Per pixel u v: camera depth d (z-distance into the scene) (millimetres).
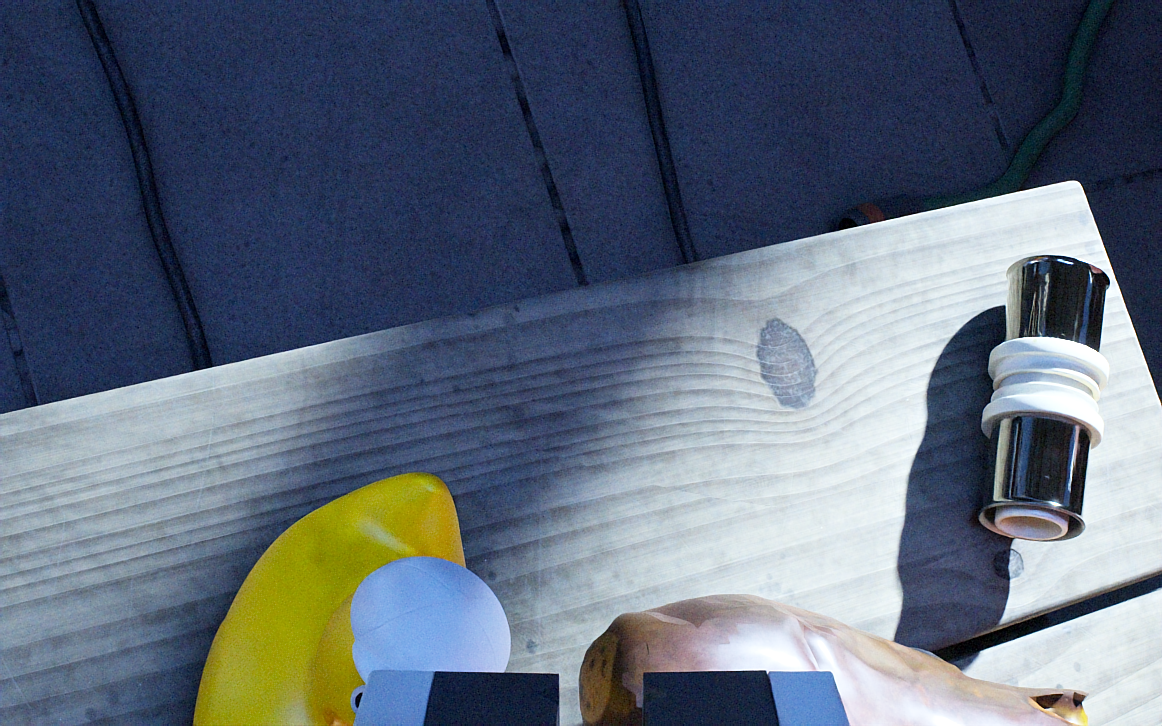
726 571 595
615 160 1663
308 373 563
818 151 1740
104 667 522
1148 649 644
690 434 602
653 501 592
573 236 1632
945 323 646
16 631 516
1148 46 1910
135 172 1509
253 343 1510
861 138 1760
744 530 601
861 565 612
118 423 540
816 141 1742
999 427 622
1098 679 634
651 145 1680
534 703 169
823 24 1776
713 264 620
